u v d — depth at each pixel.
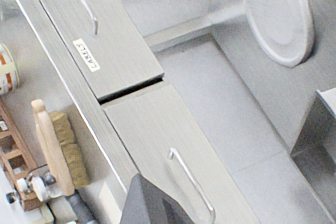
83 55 1.645
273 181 2.352
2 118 2.110
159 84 1.654
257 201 2.314
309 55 2.087
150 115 1.596
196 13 2.617
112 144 1.547
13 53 1.857
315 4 1.992
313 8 2.006
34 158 2.040
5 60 1.873
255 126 2.436
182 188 1.527
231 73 2.520
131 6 2.598
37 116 1.647
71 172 1.660
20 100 1.955
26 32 1.703
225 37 2.448
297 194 2.342
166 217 0.146
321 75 2.079
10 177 2.072
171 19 2.593
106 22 1.693
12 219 2.055
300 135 2.014
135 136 1.569
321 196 2.033
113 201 1.583
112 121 1.579
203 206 1.514
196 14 2.615
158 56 2.516
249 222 1.510
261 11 2.189
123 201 1.533
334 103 1.864
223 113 2.444
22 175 2.020
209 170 1.553
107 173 1.557
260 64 2.325
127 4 2.600
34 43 1.679
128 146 1.556
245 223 1.508
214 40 2.574
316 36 2.037
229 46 2.446
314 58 2.079
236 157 2.376
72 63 1.625
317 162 2.081
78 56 1.642
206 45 2.560
